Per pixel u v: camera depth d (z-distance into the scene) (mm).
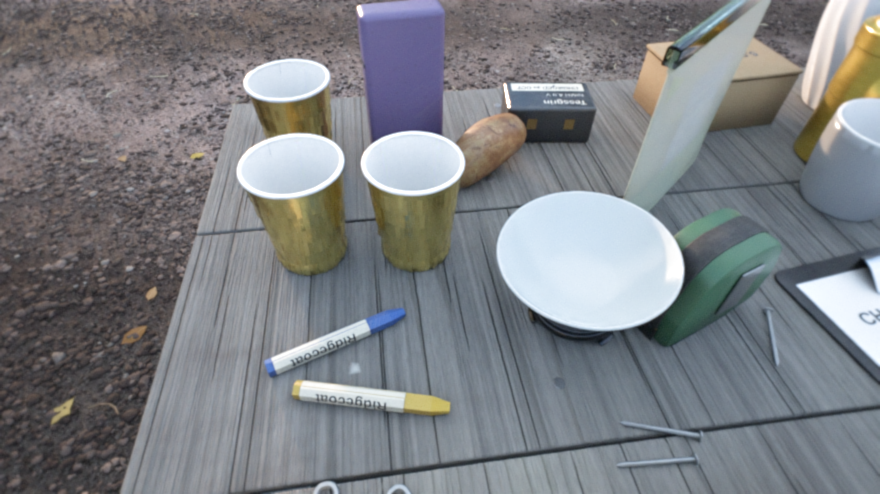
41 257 1439
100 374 1175
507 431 320
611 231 366
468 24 2630
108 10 2705
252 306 389
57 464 1032
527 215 366
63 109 1998
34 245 1472
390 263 421
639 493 295
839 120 432
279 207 345
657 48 567
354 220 460
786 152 539
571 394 339
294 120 444
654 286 326
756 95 542
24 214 1567
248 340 367
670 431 318
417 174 417
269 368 340
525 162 523
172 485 296
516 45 2457
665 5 2822
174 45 2415
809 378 349
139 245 1476
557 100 528
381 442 315
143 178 1698
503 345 365
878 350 361
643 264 345
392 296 397
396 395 325
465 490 295
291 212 349
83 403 1129
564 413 329
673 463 305
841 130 428
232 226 452
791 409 333
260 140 548
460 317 383
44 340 1238
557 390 341
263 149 383
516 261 350
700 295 326
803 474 304
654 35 2546
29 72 2210
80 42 2428
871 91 454
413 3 425
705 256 325
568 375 349
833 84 486
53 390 1145
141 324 1276
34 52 2345
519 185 496
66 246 1470
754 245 324
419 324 378
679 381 346
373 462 306
